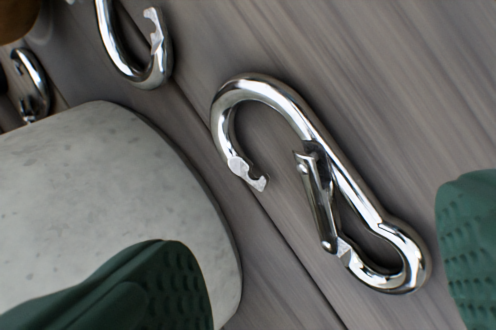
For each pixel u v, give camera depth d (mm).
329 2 106
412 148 110
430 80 97
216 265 191
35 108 336
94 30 201
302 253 169
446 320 131
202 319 66
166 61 156
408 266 117
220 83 153
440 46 91
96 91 234
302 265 179
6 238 138
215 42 144
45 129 186
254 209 179
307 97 127
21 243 139
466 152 99
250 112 149
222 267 194
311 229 157
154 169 181
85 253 149
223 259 194
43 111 295
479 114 93
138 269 51
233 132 153
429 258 116
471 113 94
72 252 146
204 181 197
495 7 80
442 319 132
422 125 104
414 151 110
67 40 229
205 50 149
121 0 171
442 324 133
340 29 107
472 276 51
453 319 129
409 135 108
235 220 195
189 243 179
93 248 151
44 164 164
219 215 194
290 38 120
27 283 134
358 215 122
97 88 231
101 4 166
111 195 165
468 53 88
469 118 95
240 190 179
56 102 291
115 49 177
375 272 132
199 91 164
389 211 126
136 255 57
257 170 163
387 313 150
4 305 128
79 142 178
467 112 94
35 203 150
